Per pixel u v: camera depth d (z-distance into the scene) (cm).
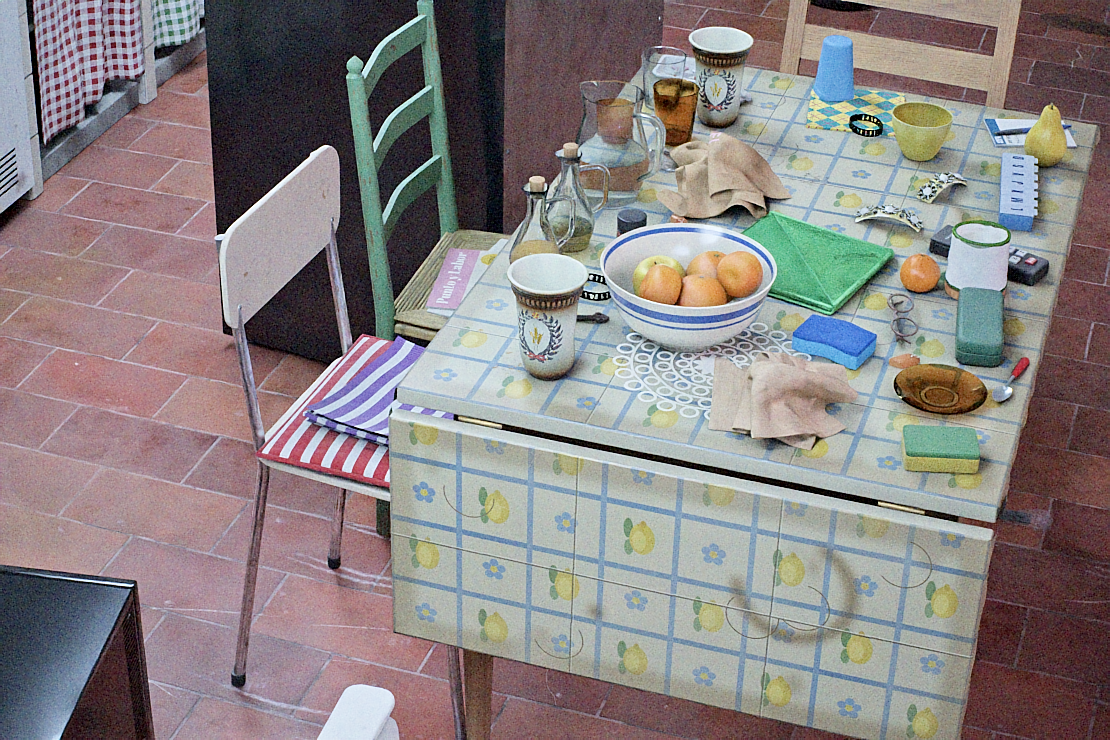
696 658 284.5
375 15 384.3
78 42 505.4
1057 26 596.6
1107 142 530.8
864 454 270.9
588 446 287.3
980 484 265.5
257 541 331.2
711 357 290.6
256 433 321.4
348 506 390.0
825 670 278.4
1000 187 334.2
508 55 378.1
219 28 401.0
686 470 272.5
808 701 281.9
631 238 298.0
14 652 267.0
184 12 544.0
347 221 409.0
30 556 374.4
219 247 307.0
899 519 263.9
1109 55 579.7
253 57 400.7
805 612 275.0
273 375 428.1
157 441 406.8
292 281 422.0
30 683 261.9
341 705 240.9
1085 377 433.0
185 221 484.2
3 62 464.1
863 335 291.0
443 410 282.2
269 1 393.1
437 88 372.8
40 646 268.3
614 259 295.3
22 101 475.2
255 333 432.7
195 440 407.4
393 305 358.9
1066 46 584.1
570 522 280.5
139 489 393.0
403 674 349.4
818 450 271.6
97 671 266.1
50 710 257.7
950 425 277.1
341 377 335.2
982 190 336.0
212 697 343.3
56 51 491.0
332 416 320.6
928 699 275.2
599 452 275.7
